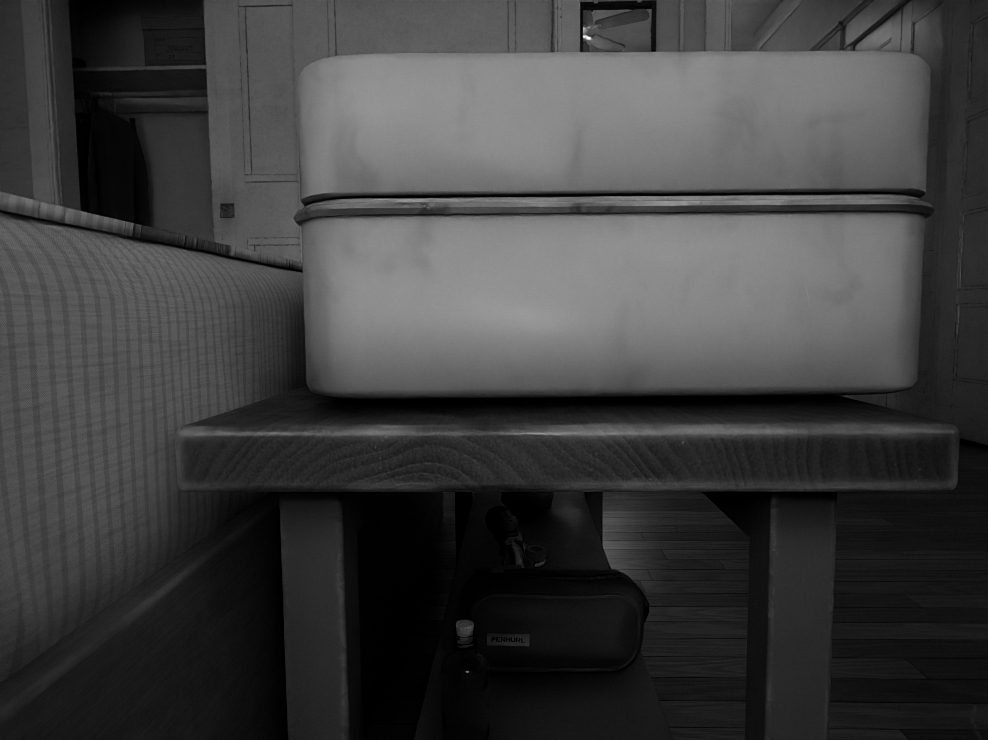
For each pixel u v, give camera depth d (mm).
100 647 300
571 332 344
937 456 295
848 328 345
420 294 342
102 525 352
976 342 2534
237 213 2869
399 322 343
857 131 337
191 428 306
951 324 2669
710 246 341
